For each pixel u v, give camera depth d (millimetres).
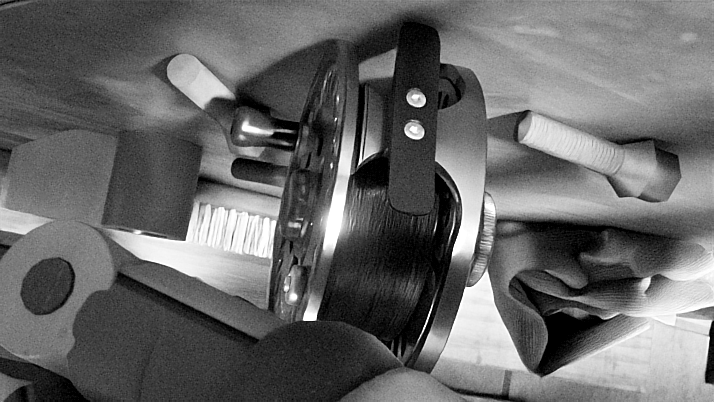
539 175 499
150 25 354
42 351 139
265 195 743
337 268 300
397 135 281
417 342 302
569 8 268
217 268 882
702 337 1372
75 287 141
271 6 309
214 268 880
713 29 266
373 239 299
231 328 132
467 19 290
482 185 290
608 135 396
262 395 123
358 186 298
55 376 160
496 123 408
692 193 479
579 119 379
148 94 470
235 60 381
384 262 301
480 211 289
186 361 130
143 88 459
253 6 312
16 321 142
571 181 500
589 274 631
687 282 637
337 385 122
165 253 851
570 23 279
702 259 610
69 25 373
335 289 303
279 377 123
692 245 613
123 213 566
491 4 275
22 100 542
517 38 299
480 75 344
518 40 301
